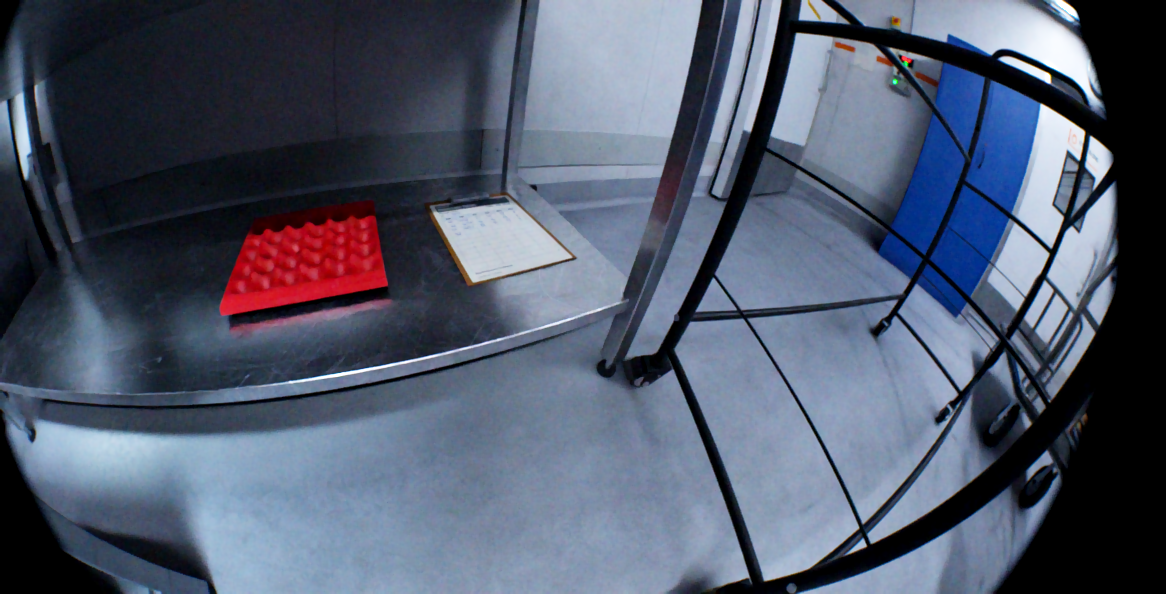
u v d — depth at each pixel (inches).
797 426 21.05
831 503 13.58
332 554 10.06
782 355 29.17
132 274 12.10
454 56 33.06
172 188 21.12
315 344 14.30
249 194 27.83
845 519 11.78
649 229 19.38
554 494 16.83
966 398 10.58
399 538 12.44
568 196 52.02
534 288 21.61
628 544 13.87
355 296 18.04
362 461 16.12
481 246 24.69
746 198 16.25
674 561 12.56
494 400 22.67
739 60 54.94
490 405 22.23
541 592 10.99
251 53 21.17
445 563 11.78
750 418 22.35
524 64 32.19
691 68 14.57
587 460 19.22
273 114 25.81
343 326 15.86
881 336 32.09
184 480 8.39
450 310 18.67
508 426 20.93
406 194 30.75
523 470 18.12
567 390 24.37
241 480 11.18
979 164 28.71
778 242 55.39
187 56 16.48
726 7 11.83
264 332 13.76
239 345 12.40
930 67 41.88
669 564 12.41
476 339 17.13
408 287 19.69
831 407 22.37
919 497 9.55
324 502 12.75
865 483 13.94
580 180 51.64
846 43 67.68
